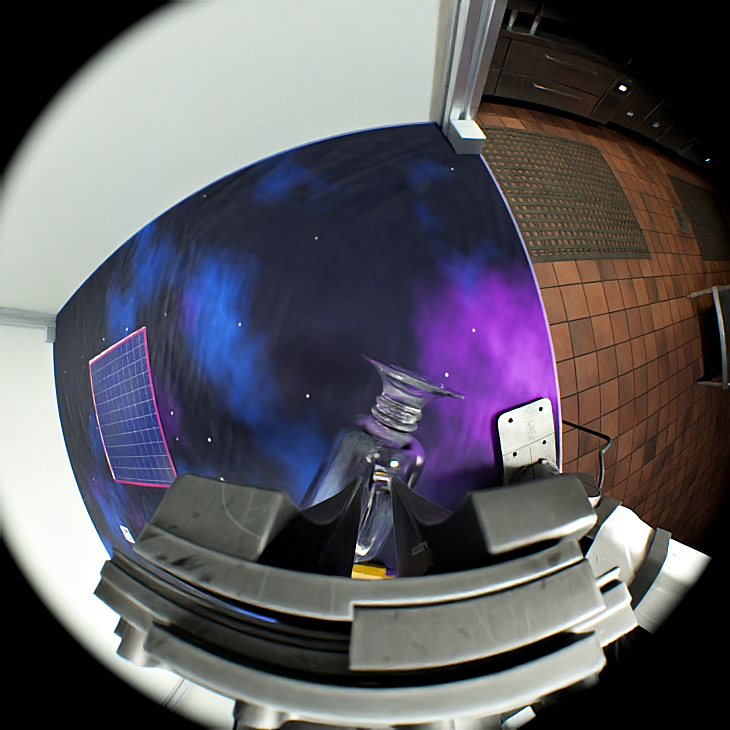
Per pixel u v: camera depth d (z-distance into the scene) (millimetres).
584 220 861
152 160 196
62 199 138
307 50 125
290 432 275
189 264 297
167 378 297
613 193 821
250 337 282
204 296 292
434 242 262
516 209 915
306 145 282
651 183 750
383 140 270
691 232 682
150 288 307
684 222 696
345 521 74
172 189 272
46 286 257
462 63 128
